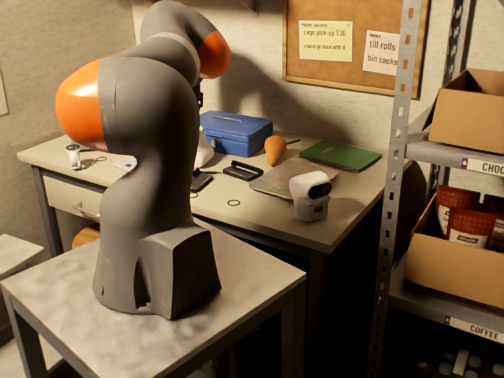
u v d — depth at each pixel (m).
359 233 1.581
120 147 0.895
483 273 1.204
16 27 1.639
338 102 1.718
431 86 1.542
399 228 1.774
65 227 1.980
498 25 1.391
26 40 1.678
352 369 1.843
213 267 1.010
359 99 1.676
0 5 1.581
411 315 1.841
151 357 0.887
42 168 1.719
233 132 1.625
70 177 1.657
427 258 1.260
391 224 1.244
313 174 1.260
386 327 1.950
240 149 1.634
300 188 1.235
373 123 1.681
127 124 0.860
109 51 1.975
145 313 0.983
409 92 1.103
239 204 1.365
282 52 1.737
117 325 0.960
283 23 1.695
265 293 1.038
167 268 0.943
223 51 1.265
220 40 1.259
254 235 1.335
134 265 0.968
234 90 1.918
